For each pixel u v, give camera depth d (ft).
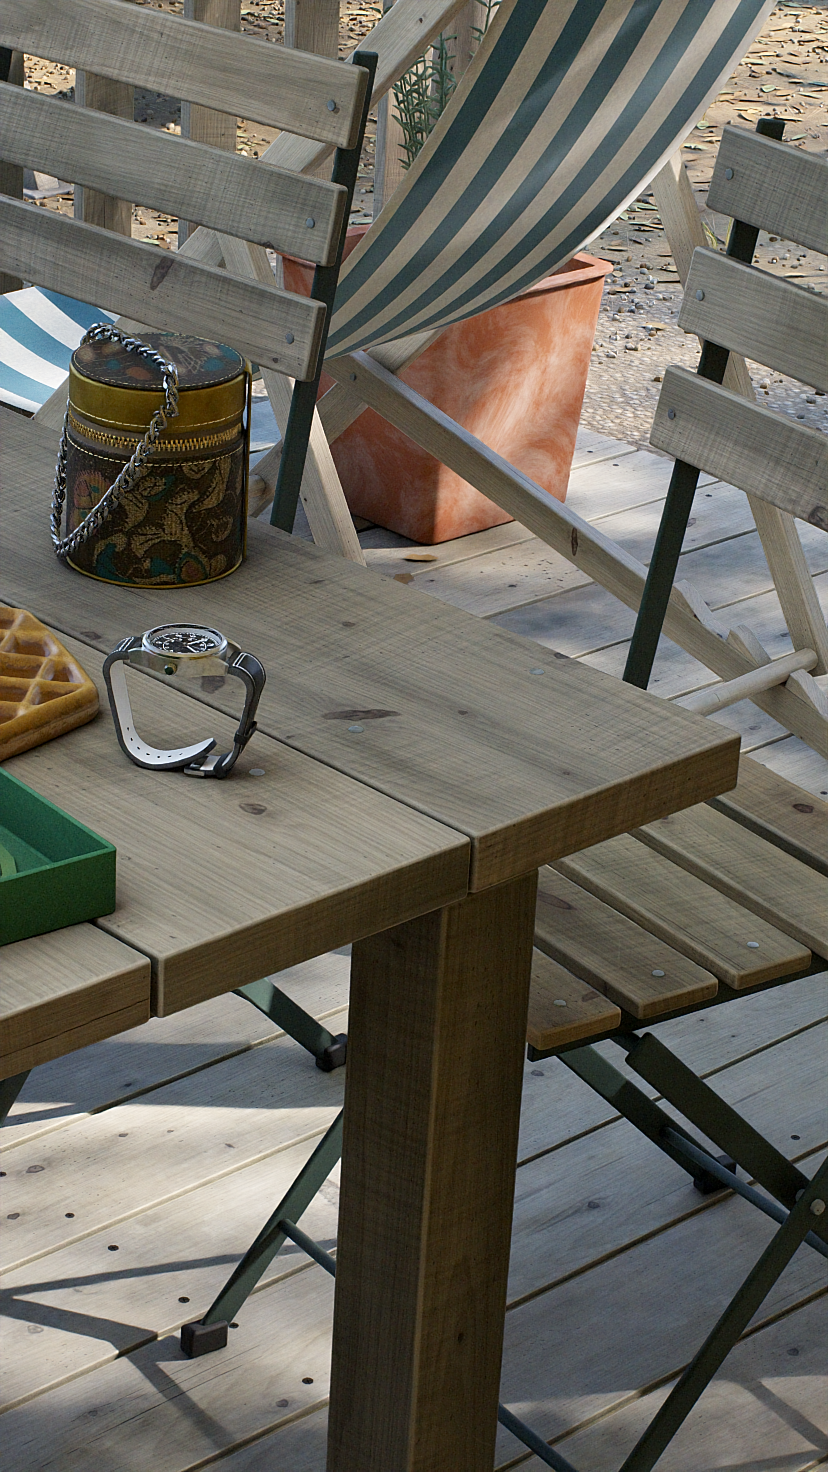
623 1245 8.666
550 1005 6.684
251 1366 8.100
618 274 16.391
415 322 10.933
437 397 12.696
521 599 12.569
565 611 12.491
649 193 17.737
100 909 4.860
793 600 11.174
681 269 11.108
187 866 5.028
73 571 6.051
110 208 12.640
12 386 11.187
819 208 7.510
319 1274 8.470
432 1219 5.890
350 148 8.117
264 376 9.798
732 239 7.807
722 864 7.287
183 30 8.416
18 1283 8.365
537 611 12.477
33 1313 8.252
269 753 5.401
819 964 7.082
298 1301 8.358
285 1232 8.107
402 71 9.290
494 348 12.784
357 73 8.055
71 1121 9.085
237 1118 9.129
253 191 8.307
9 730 5.302
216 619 5.886
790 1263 8.627
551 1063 9.485
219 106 8.358
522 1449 7.859
